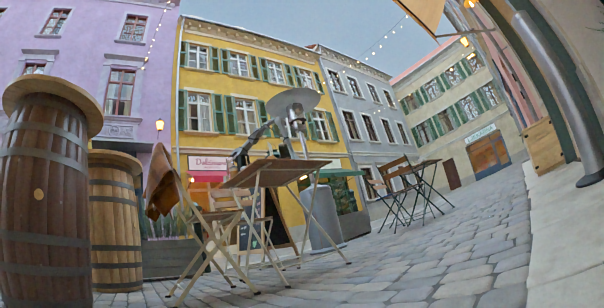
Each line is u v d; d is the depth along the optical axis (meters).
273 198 2.756
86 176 0.950
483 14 2.563
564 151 1.146
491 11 1.685
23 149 0.605
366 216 3.995
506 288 0.314
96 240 1.267
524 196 1.122
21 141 0.611
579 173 0.673
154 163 1.073
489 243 0.679
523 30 0.740
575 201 0.441
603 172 0.384
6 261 0.405
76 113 0.937
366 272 1.083
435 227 1.794
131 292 1.287
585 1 0.402
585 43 0.469
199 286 1.563
